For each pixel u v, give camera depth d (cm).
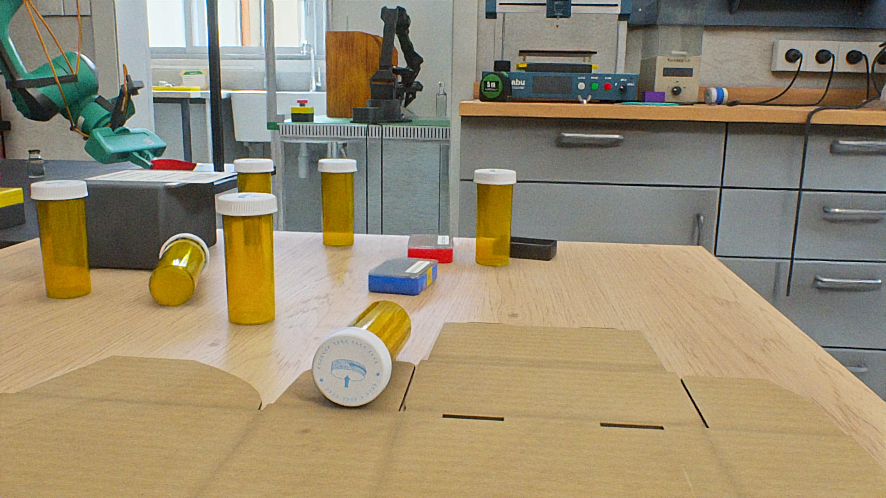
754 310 55.8
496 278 64.1
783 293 173.0
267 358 44.4
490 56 196.5
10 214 108.6
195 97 364.8
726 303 57.5
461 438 33.9
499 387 39.8
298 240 78.5
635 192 171.5
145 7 250.7
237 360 43.9
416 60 308.9
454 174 229.9
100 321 50.7
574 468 31.4
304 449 32.6
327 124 263.3
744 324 52.3
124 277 62.3
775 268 172.0
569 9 183.8
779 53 209.9
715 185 169.3
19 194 110.4
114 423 34.8
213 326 50.1
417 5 332.1
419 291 58.5
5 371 41.5
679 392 39.5
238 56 413.1
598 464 31.7
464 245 77.4
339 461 31.7
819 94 213.6
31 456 31.5
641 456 32.5
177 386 39.2
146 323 50.4
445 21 332.1
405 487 29.7
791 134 165.3
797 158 166.3
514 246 71.7
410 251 68.9
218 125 169.2
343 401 36.8
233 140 394.7
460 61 222.5
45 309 53.1
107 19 230.2
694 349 47.1
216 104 168.2
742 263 172.5
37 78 153.6
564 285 62.1
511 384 40.3
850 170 165.7
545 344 46.7
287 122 268.1
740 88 215.4
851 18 207.1
